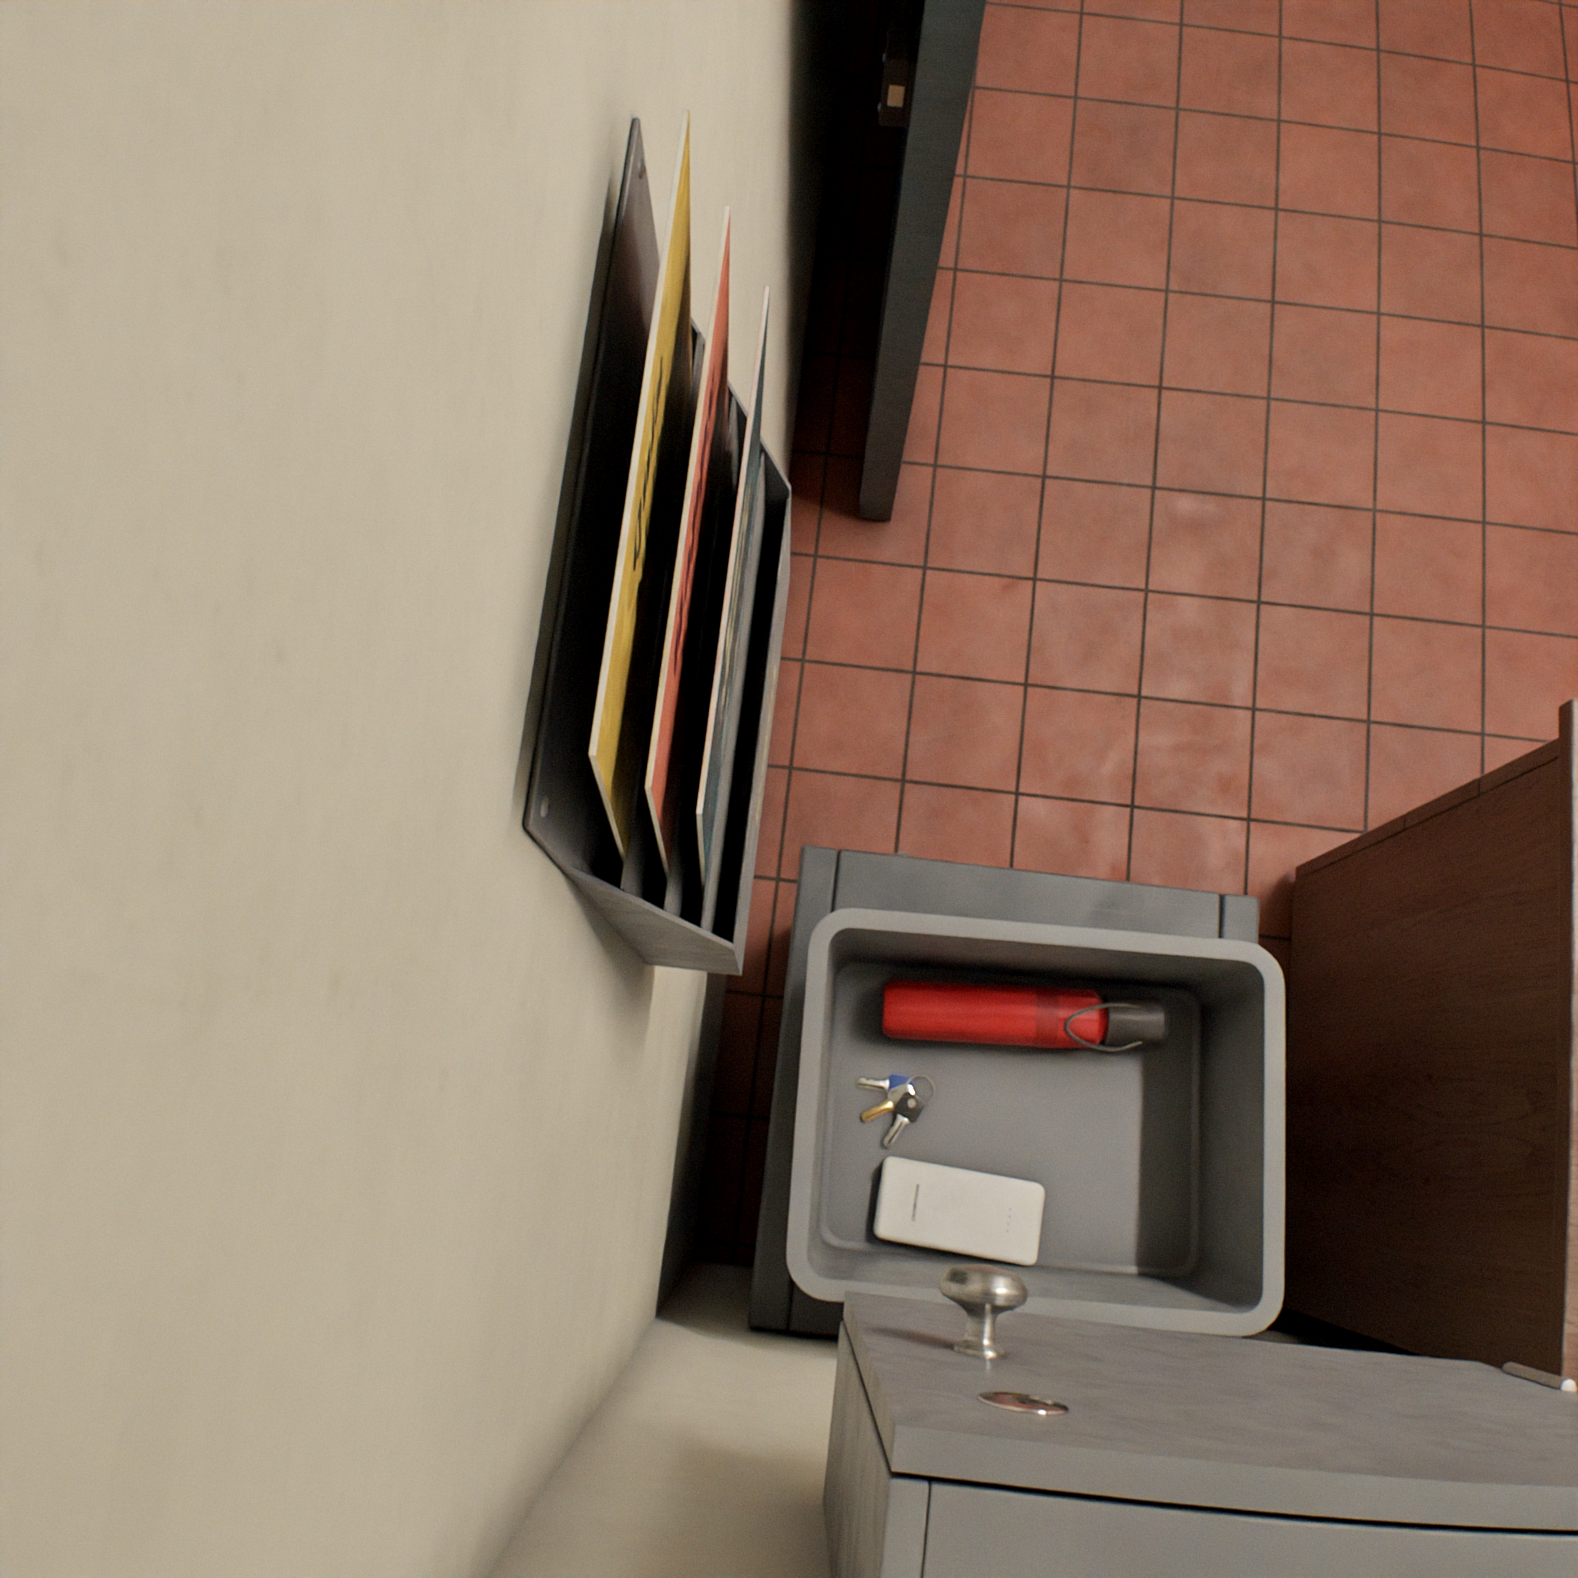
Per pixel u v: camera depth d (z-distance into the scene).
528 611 0.433
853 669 1.992
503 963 0.454
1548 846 1.247
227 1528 0.262
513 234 0.367
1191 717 1.976
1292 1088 1.814
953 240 2.137
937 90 1.190
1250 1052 1.207
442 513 0.331
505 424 0.380
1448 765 1.961
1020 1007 1.281
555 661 0.469
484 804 0.403
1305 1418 0.510
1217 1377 0.592
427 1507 0.433
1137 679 1.988
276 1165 0.270
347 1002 0.302
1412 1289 1.409
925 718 1.976
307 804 0.265
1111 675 1.990
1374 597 2.014
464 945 0.399
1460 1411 0.558
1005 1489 0.418
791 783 1.956
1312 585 2.018
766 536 0.858
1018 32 2.216
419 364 0.302
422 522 0.316
